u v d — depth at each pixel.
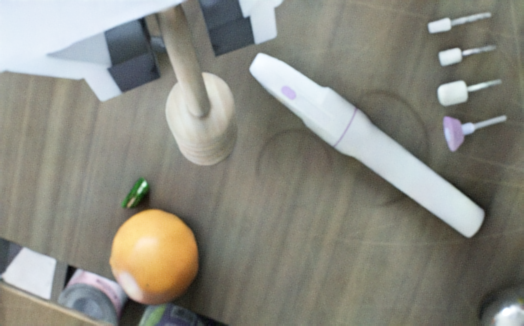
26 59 0.131
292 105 0.567
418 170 0.572
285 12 0.575
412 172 0.570
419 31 0.565
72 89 0.617
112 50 0.165
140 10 0.129
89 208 0.647
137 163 0.628
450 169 0.594
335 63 0.581
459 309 0.629
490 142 0.583
